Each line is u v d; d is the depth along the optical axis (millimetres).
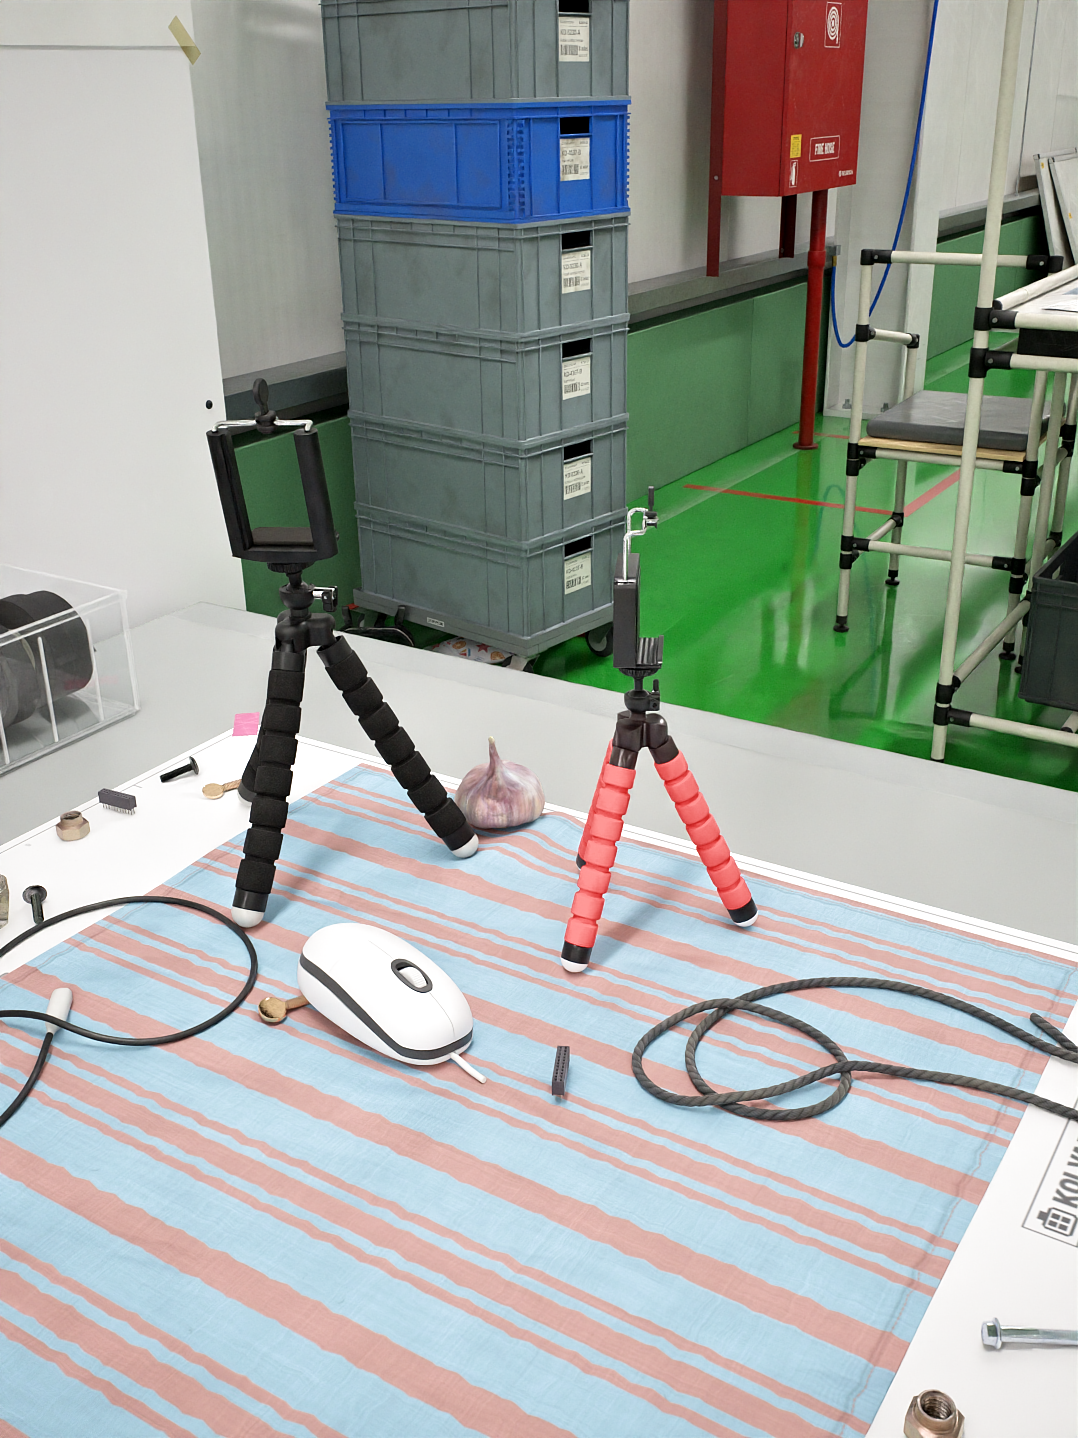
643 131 4980
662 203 5195
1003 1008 762
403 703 1162
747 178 5045
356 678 875
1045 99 9114
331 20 3236
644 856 920
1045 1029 740
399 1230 621
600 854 787
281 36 3453
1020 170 8960
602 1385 545
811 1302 580
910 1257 601
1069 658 2965
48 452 1239
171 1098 706
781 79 4863
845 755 1057
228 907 871
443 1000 728
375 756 1070
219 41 3293
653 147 5060
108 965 815
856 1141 668
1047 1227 617
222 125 3352
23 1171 659
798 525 4890
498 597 3468
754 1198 635
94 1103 703
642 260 5155
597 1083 710
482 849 925
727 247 5718
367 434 3594
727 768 1040
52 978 804
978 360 2732
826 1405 535
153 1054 738
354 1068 725
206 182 3345
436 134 3138
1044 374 3427
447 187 3165
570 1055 731
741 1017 759
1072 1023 750
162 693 1190
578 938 789
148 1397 543
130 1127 686
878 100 6049
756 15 4833
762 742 1080
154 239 1291
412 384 3433
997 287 8625
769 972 797
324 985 745
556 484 3385
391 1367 554
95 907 871
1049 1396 538
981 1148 662
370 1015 723
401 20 3102
